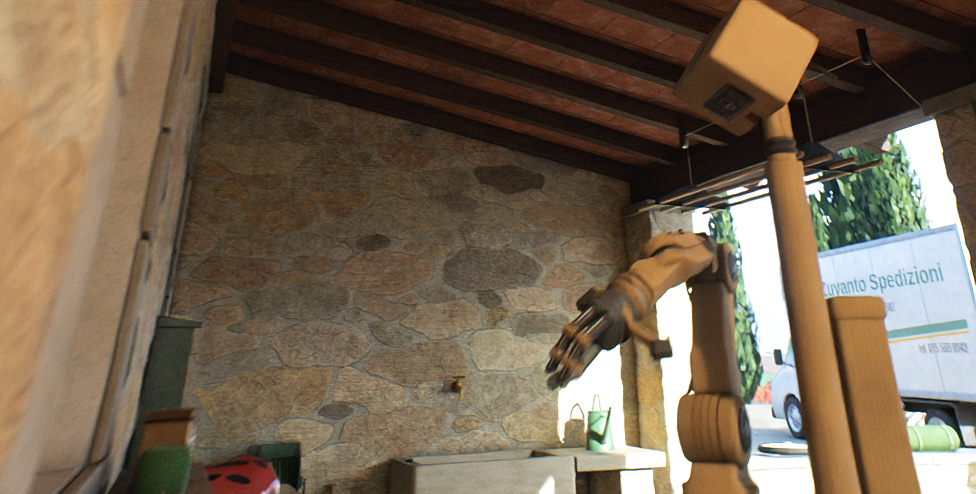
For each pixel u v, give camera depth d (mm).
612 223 5555
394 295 4837
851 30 3506
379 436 4513
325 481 4337
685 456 1101
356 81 5035
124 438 1984
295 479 4037
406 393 4653
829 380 990
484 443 4697
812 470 969
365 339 4678
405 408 4617
